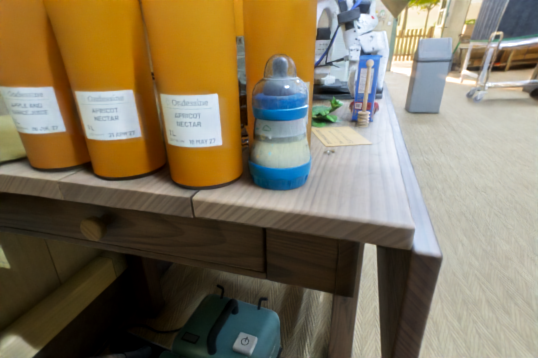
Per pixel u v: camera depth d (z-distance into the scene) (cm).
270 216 30.3
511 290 124.0
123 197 35.1
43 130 37.0
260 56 34.8
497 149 269.4
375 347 101.6
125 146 34.8
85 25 29.7
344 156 42.4
